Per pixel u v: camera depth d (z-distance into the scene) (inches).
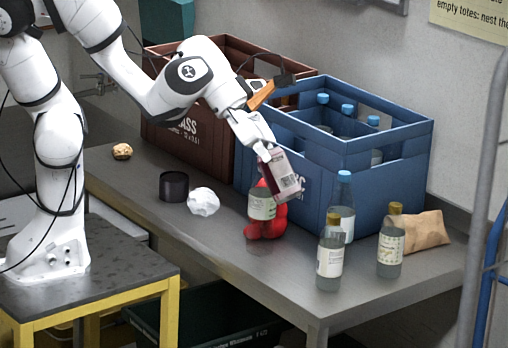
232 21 145.24
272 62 136.92
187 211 122.71
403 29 123.49
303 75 130.62
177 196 124.09
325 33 132.80
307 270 112.39
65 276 114.14
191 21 149.75
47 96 109.87
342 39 130.87
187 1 148.66
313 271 112.27
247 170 125.29
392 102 123.49
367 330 137.42
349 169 114.37
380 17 125.71
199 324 146.06
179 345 145.03
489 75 115.89
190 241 117.68
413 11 121.90
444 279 113.61
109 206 176.63
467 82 118.23
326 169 115.53
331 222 106.69
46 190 112.51
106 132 173.06
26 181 178.33
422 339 130.64
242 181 126.36
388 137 116.28
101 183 128.74
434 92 121.91
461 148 120.60
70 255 114.72
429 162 124.44
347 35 130.13
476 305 120.26
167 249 166.88
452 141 121.36
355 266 113.62
